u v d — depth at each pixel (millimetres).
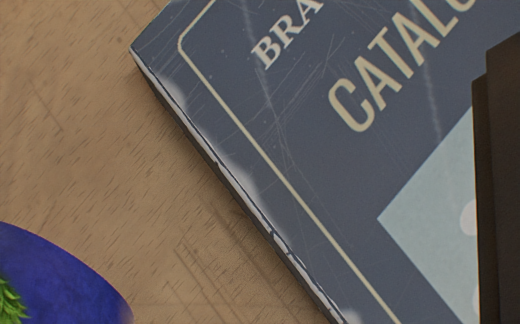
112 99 488
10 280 376
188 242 461
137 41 455
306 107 429
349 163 418
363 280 404
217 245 457
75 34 503
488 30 420
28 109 497
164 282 458
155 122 480
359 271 406
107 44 497
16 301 372
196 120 438
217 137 434
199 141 436
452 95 416
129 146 480
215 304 450
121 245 468
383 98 423
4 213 485
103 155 482
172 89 445
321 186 418
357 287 404
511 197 86
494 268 84
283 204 420
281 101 432
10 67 506
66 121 491
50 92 497
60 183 483
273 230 418
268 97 434
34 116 495
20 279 377
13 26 512
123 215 471
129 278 462
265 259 451
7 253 383
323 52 434
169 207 467
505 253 82
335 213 414
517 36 105
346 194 415
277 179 423
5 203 486
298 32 439
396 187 411
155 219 467
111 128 484
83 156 484
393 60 426
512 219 84
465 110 414
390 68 425
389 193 411
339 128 423
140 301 458
